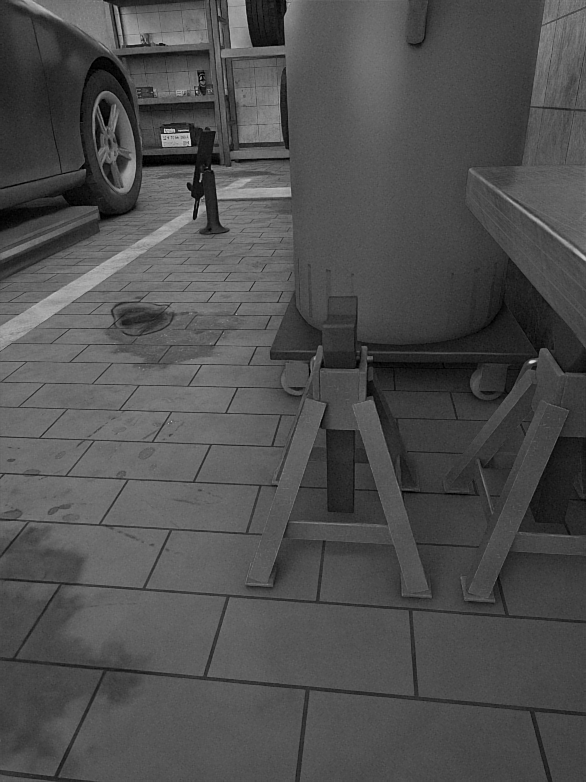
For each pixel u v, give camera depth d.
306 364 0.978
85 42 2.382
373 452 0.575
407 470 0.734
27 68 1.988
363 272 0.887
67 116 2.274
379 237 0.852
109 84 2.619
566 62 0.993
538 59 1.163
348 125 0.799
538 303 1.124
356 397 0.573
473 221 0.848
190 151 4.846
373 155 0.800
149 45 4.584
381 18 0.720
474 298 0.918
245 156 4.665
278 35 4.209
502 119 0.798
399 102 0.760
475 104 0.767
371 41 0.736
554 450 0.586
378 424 0.569
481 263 0.893
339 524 0.602
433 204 0.820
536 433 0.549
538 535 0.574
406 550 0.590
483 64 0.746
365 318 0.922
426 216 0.828
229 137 5.113
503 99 0.784
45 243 2.042
